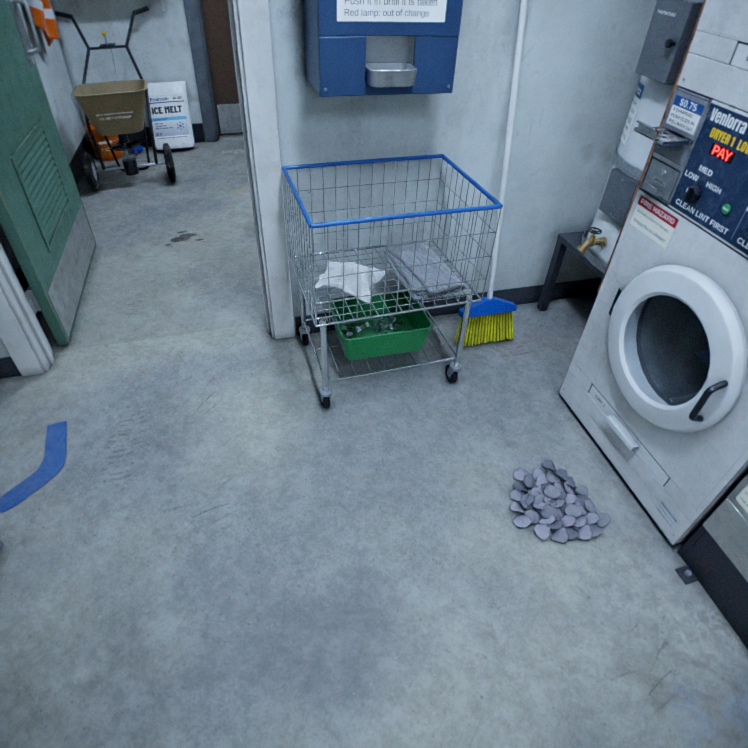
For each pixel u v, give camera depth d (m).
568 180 2.051
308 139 1.670
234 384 1.970
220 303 2.369
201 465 1.678
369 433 1.810
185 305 2.348
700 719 1.158
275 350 2.130
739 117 1.070
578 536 1.514
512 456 1.755
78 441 1.730
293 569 1.424
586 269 2.419
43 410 1.830
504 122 1.811
